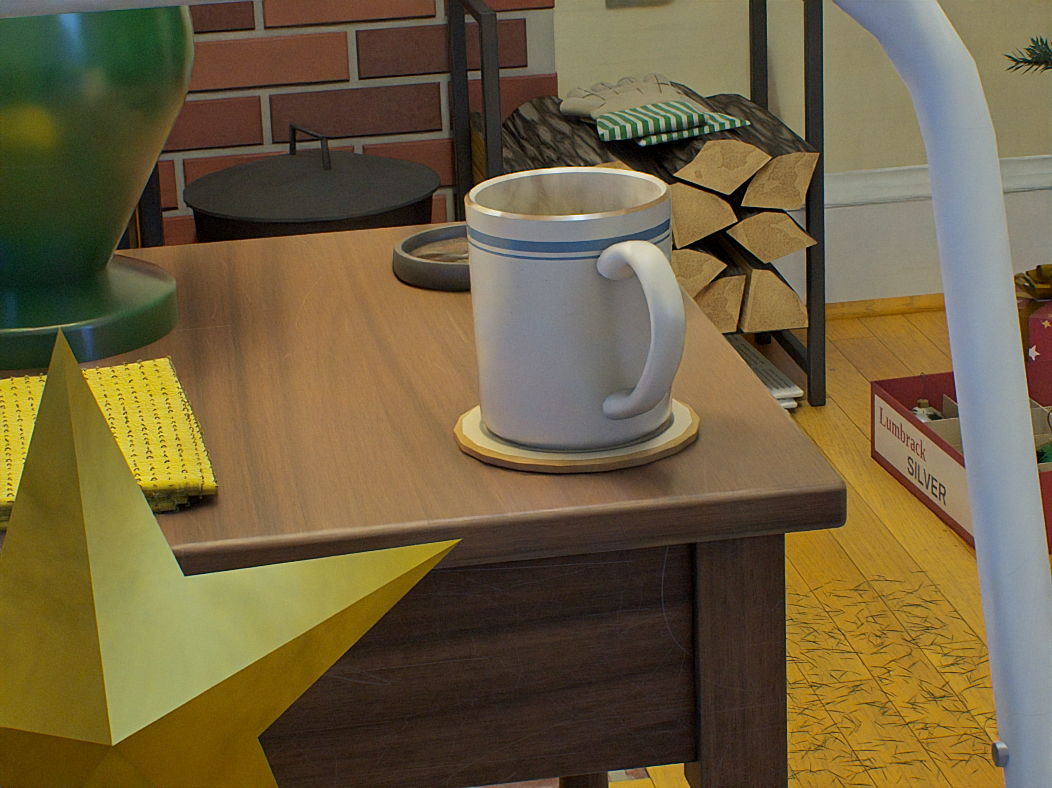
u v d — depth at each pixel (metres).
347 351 1.228
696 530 1.038
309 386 1.182
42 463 0.704
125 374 1.161
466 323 1.262
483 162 3.060
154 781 0.727
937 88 0.814
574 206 1.117
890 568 2.591
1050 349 2.965
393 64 3.173
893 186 3.341
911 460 2.767
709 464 1.067
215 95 3.153
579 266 1.045
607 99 3.025
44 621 0.712
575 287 1.048
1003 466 0.802
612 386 1.064
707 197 2.900
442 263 1.310
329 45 3.152
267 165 3.023
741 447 1.084
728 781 1.096
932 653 2.400
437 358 1.213
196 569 1.009
